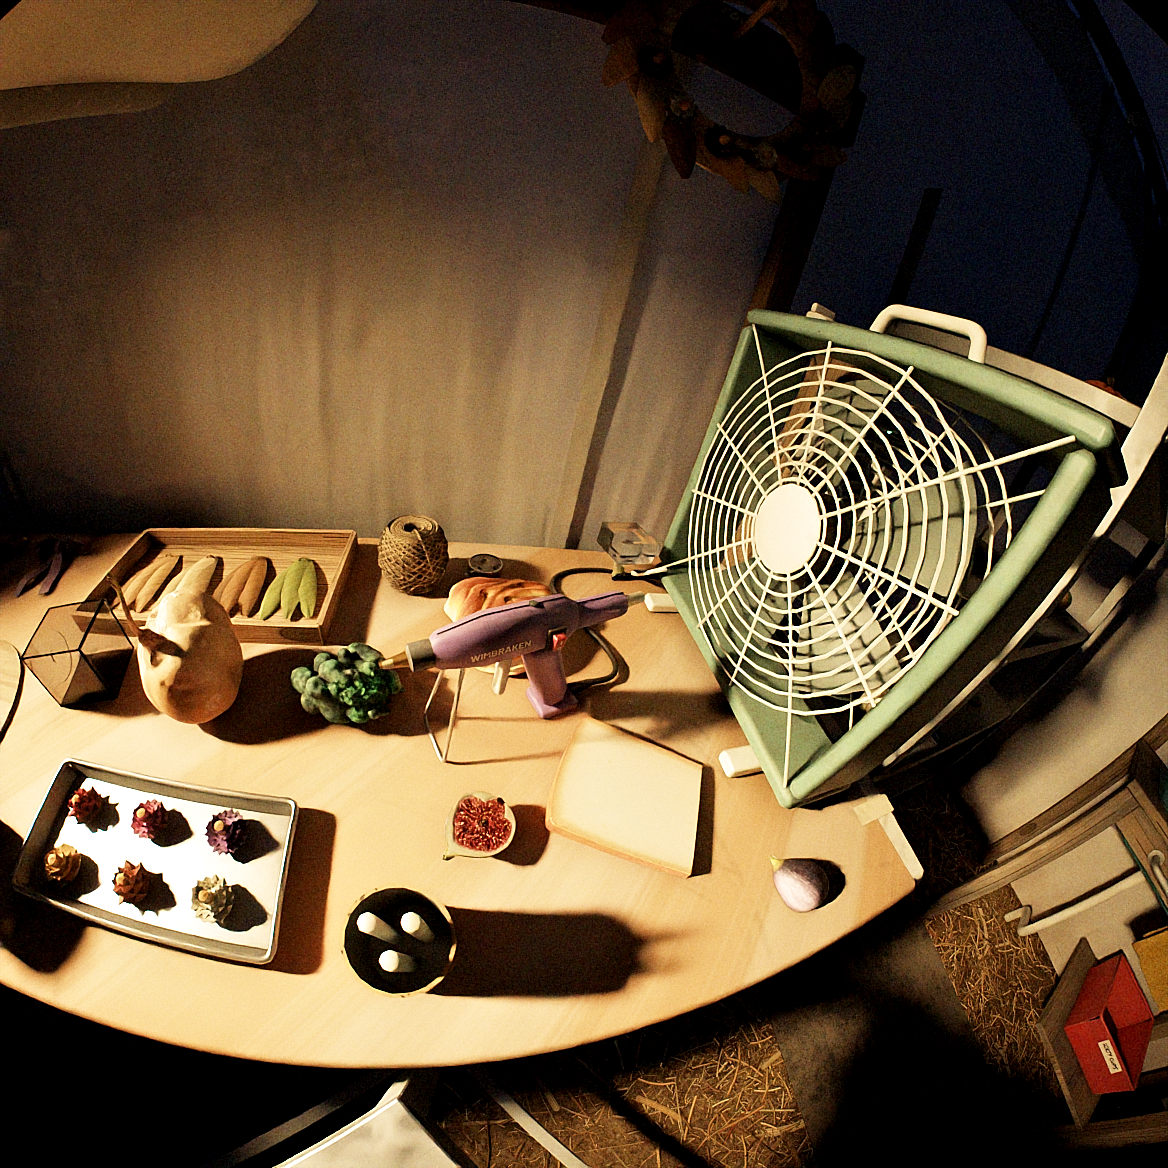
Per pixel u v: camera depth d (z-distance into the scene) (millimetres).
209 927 170
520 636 294
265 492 535
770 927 260
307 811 265
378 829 273
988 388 164
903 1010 599
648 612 571
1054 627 487
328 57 188
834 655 350
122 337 315
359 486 574
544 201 373
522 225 390
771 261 426
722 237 423
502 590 471
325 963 185
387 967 137
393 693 351
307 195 300
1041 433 153
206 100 170
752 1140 390
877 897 282
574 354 514
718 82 272
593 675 456
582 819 305
